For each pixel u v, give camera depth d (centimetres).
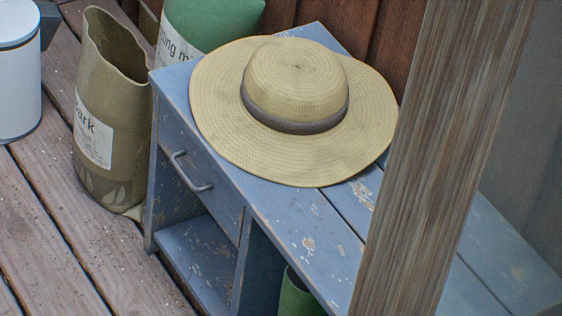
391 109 210.9
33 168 258.8
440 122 110.6
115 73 230.4
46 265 240.8
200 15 237.0
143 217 252.6
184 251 238.6
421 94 111.8
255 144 203.1
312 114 201.0
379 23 217.9
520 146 192.8
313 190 198.9
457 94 107.1
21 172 258.2
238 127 205.5
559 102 181.9
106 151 242.2
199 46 239.3
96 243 246.3
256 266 209.3
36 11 252.0
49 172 258.5
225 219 207.6
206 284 233.5
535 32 181.8
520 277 190.8
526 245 195.8
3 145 262.8
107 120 236.6
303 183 199.3
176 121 212.8
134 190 250.3
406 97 114.0
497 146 197.8
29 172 257.9
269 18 249.1
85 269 241.5
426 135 113.1
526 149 191.8
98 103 236.2
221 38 236.0
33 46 251.1
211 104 208.4
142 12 308.9
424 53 109.5
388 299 128.0
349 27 224.6
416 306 129.8
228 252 239.7
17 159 260.7
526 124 189.9
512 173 196.6
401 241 122.3
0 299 233.8
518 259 193.5
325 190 199.2
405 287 125.5
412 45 209.5
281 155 201.9
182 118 208.0
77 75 242.0
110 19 242.2
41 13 252.4
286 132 203.0
